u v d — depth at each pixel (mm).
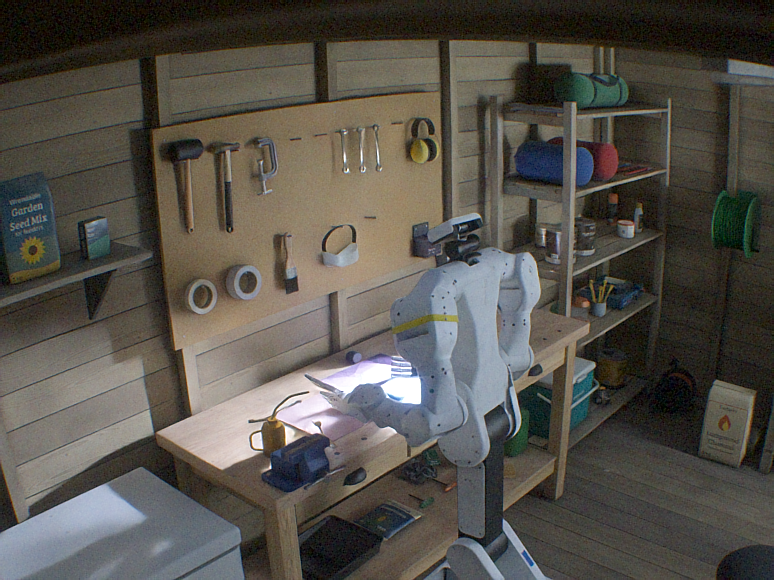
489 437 2187
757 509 3517
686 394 4327
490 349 2155
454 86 3239
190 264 2490
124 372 2487
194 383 2663
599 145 3565
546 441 4056
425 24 879
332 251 2957
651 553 3290
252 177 2574
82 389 2379
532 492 3804
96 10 228
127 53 1324
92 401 2420
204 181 2434
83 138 2126
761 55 623
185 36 1192
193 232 2462
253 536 3153
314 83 2729
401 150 3081
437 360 1906
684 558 3232
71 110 2063
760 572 2332
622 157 4383
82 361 2353
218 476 2378
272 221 2697
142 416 2589
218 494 2948
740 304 4174
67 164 2114
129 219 2339
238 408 2729
